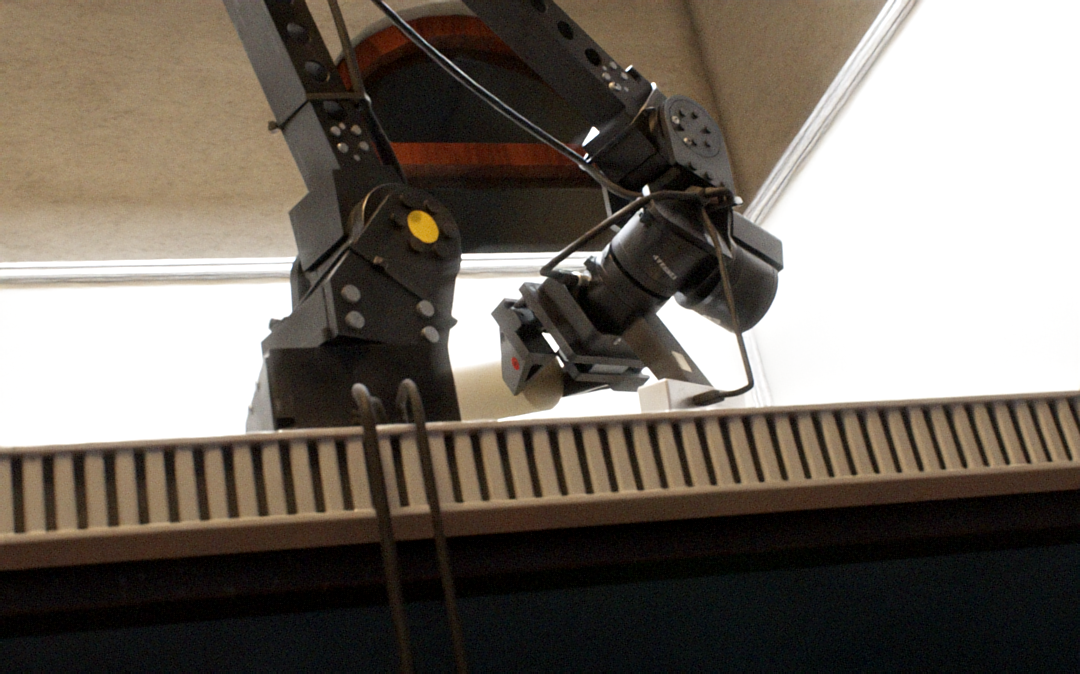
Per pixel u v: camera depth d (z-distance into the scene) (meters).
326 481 0.719
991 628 1.166
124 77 2.614
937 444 0.822
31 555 0.682
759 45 2.773
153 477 0.698
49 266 2.116
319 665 0.948
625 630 1.001
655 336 1.105
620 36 2.957
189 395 2.100
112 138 2.550
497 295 2.304
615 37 2.952
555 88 1.161
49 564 0.694
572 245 1.093
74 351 2.087
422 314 0.884
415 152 2.743
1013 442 0.832
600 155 1.165
